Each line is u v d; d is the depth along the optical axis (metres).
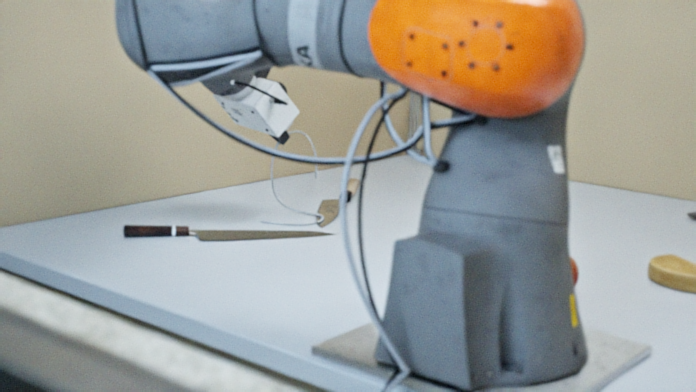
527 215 1.023
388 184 2.144
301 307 1.283
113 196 1.809
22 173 1.647
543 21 0.938
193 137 1.944
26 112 1.634
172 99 1.884
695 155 2.085
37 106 1.649
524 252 1.025
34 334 0.654
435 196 1.069
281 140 1.736
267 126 1.647
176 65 1.122
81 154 1.737
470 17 0.944
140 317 1.291
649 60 2.121
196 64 1.113
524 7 0.936
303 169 2.230
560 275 1.054
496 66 0.941
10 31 1.586
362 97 2.361
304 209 1.863
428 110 1.075
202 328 1.213
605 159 2.218
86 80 1.719
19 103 1.621
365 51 1.037
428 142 1.069
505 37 0.933
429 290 1.008
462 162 1.071
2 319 0.680
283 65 1.140
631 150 2.176
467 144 1.086
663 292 1.419
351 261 0.996
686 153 2.097
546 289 1.038
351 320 1.240
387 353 1.057
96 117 1.749
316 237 1.653
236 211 1.822
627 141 2.179
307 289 1.362
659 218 1.915
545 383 1.030
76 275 1.382
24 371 0.595
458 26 0.949
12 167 1.630
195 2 1.118
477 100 0.984
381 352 1.062
